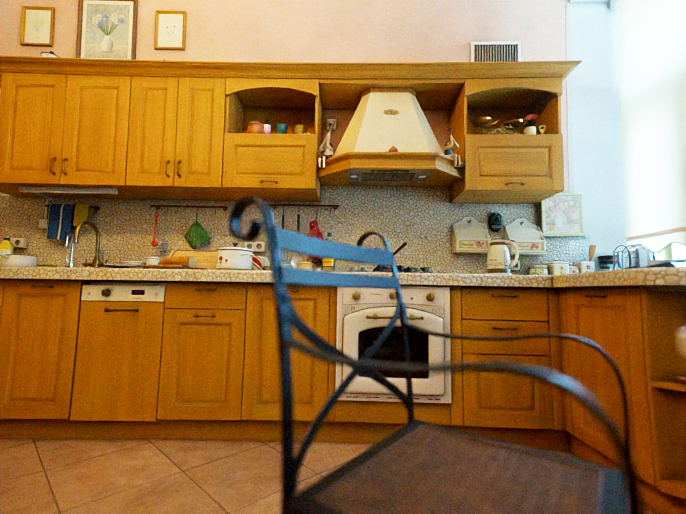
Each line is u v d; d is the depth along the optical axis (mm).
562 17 2714
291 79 2352
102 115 2358
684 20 2168
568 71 2317
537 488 668
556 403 1899
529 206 2585
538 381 1911
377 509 597
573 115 2648
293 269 710
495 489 672
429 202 2604
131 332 1983
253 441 1952
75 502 1403
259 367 1957
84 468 1661
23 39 2777
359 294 1932
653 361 1380
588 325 1713
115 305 1998
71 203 2660
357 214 2607
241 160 2313
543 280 1918
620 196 2589
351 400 1905
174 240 2620
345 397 1905
